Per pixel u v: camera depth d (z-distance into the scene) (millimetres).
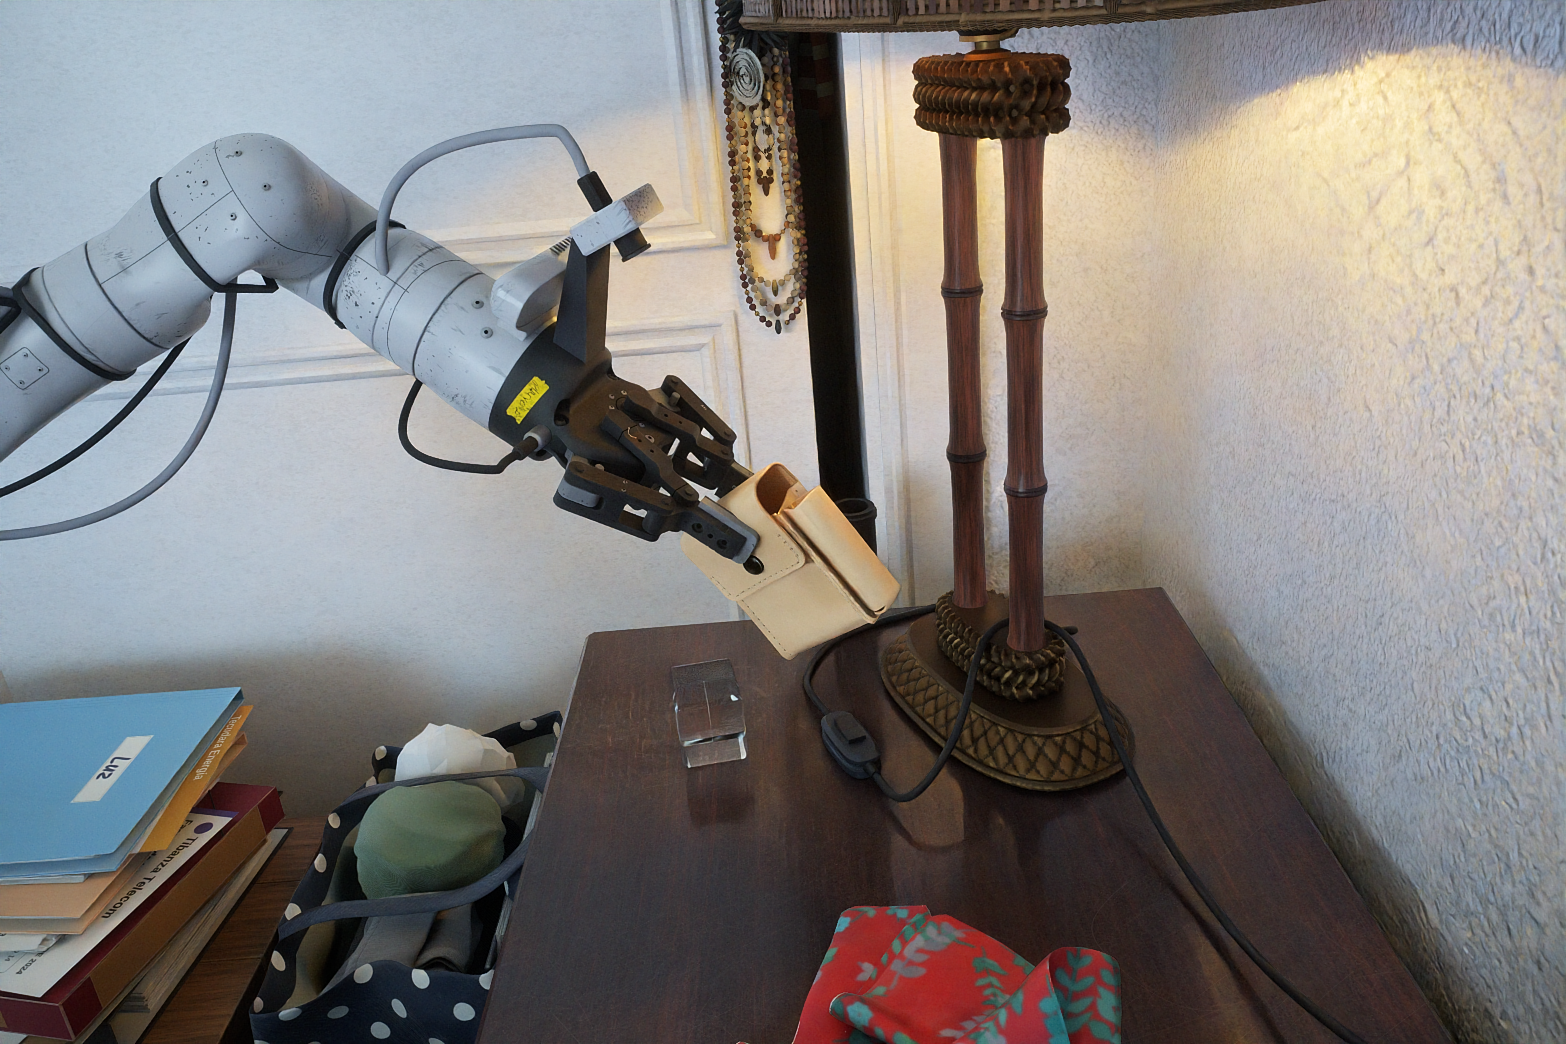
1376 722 734
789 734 876
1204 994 631
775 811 797
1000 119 684
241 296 1149
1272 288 839
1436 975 685
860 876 734
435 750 1119
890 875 732
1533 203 538
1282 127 800
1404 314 660
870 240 1097
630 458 671
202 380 1174
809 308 1811
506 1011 660
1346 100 707
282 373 1172
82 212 1117
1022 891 711
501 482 1225
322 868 1057
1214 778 791
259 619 1282
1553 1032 576
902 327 1124
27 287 674
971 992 626
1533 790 575
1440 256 619
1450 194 605
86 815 1003
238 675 1308
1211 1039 605
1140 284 1124
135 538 1244
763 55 1065
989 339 1143
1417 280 643
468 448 1211
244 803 1086
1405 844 709
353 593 1271
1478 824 627
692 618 1288
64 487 1221
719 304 1157
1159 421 1131
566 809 817
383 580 1266
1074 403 1168
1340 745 788
